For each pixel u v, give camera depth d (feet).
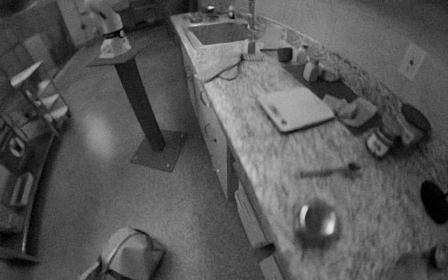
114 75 8.928
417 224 0.875
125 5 14.139
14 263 2.432
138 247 2.561
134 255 2.528
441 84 0.929
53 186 4.322
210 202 4.193
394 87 1.506
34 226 3.350
